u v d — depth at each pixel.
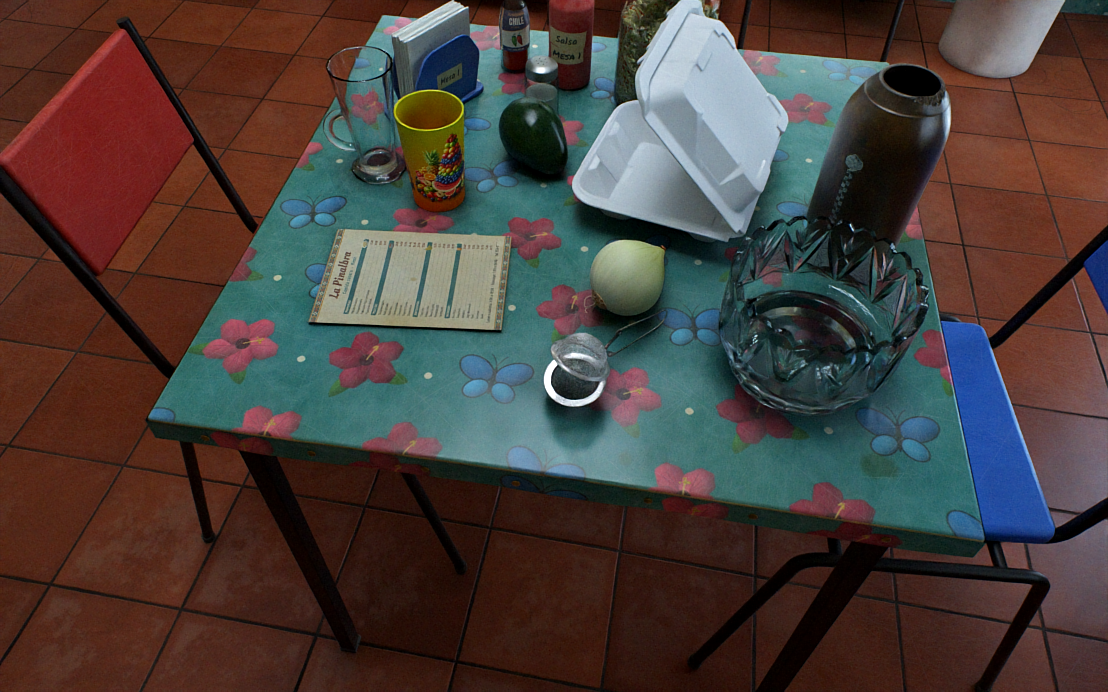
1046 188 2.234
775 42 2.705
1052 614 1.461
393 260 0.947
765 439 0.796
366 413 0.807
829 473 0.772
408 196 1.023
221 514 1.557
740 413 0.815
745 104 0.935
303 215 0.996
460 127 0.931
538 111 1.014
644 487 0.759
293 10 2.785
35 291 1.922
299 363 0.847
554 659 1.391
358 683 1.361
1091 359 1.844
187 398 0.816
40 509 1.558
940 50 2.668
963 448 0.794
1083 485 1.633
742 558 1.516
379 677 1.368
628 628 1.428
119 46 1.130
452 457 0.776
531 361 0.854
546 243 0.972
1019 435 1.147
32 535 1.523
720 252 0.967
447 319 0.886
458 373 0.841
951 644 1.422
